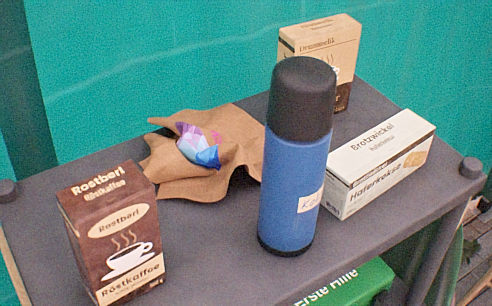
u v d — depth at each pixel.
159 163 0.776
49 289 0.658
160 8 1.000
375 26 1.316
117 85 1.049
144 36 1.018
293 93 0.548
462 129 2.021
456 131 2.020
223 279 0.684
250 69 1.193
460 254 1.020
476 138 2.110
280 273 0.693
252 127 0.913
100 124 1.070
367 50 1.355
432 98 1.762
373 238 0.740
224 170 0.815
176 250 0.717
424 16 1.419
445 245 0.942
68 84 0.964
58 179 0.809
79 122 1.030
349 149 0.765
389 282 1.032
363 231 0.750
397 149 0.768
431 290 1.156
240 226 0.752
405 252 1.196
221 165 0.818
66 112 0.996
